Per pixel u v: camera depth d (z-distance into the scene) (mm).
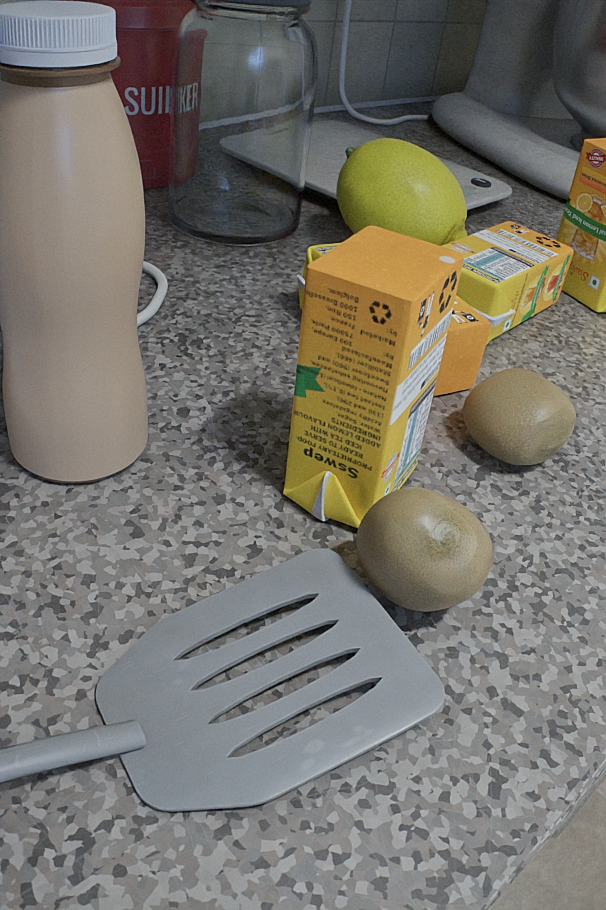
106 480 312
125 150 240
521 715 244
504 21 747
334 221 559
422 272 255
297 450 299
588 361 437
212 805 206
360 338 255
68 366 273
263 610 256
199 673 237
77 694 233
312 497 301
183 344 400
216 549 289
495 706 246
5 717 223
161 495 309
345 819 211
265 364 393
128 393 295
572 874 1063
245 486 319
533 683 255
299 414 288
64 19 204
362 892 194
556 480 345
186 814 207
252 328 421
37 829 197
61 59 210
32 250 239
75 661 243
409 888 196
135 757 216
